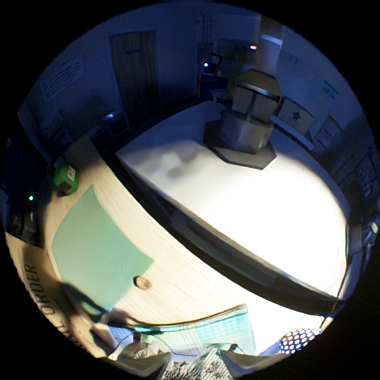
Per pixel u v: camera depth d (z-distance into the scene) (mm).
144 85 1484
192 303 111
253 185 206
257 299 106
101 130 1157
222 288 122
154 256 144
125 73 1024
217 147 241
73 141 1001
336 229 141
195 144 257
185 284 126
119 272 123
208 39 909
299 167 243
